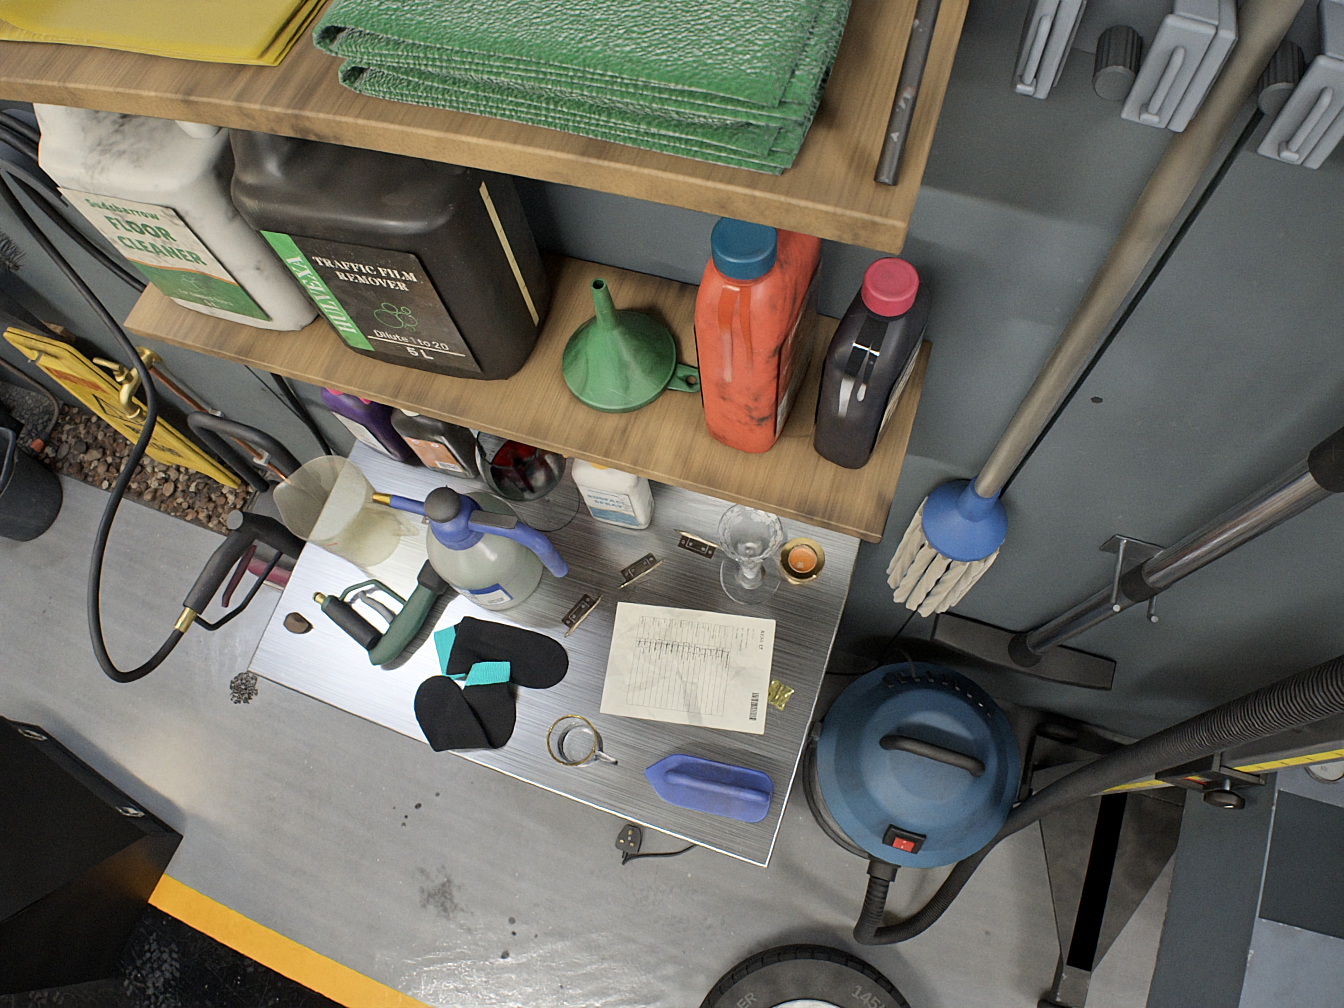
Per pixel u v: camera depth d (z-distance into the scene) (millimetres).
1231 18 334
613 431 711
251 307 735
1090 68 435
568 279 773
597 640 1107
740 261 474
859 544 1125
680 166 305
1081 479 847
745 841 1001
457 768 1864
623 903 1733
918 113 306
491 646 1113
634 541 1153
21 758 1757
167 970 1740
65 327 1588
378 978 1710
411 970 1712
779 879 1725
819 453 677
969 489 832
